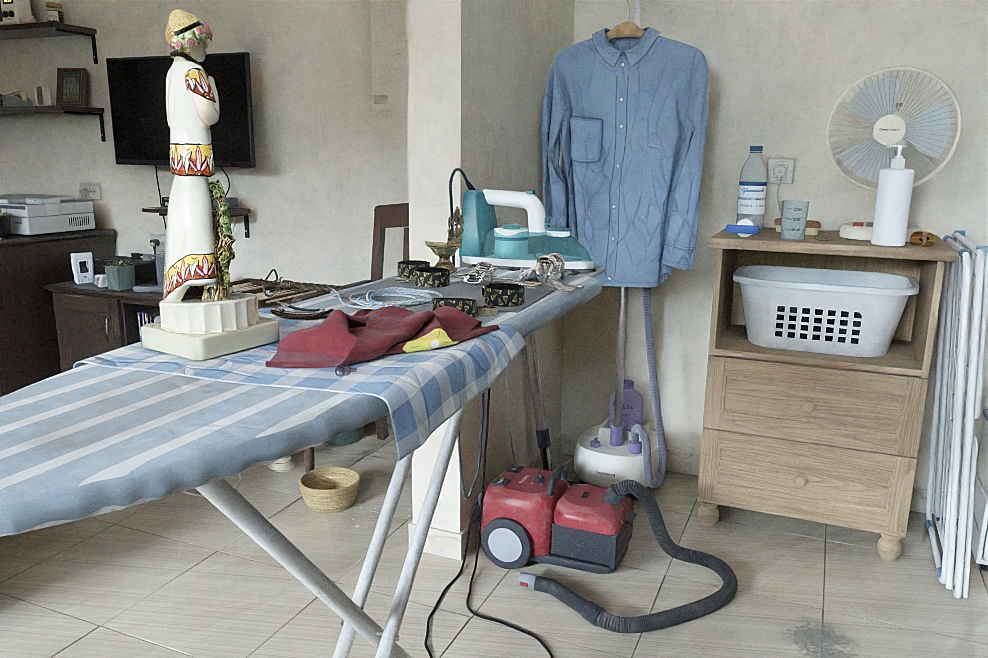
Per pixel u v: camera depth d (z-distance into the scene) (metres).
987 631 1.933
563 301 1.292
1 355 3.269
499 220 2.265
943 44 2.291
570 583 2.125
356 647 1.841
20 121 3.834
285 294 3.070
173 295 0.906
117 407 0.729
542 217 1.649
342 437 3.086
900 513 2.205
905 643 1.881
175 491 0.624
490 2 2.060
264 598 2.036
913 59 2.328
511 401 2.506
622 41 2.293
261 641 1.860
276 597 2.042
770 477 2.336
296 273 3.371
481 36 2.031
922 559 2.273
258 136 3.302
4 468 0.589
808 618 1.978
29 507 0.552
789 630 1.925
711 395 2.347
